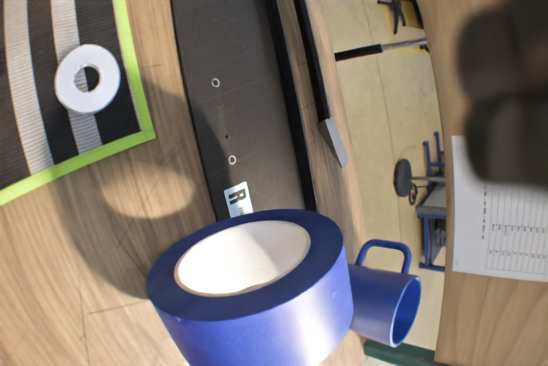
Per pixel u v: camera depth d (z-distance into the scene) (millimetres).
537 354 217
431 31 225
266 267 219
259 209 256
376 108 2226
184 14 196
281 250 210
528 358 227
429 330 4018
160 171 197
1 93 112
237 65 234
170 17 192
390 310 261
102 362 159
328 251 153
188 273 182
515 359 242
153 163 193
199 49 208
